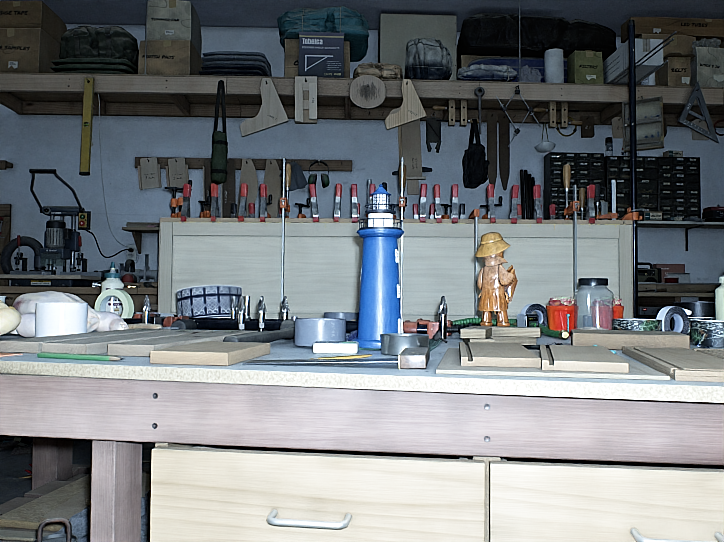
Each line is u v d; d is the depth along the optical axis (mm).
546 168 4620
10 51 4011
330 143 4640
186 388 883
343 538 828
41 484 2027
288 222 2691
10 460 3136
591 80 4109
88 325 1482
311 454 847
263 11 4391
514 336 1324
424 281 2667
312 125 4641
